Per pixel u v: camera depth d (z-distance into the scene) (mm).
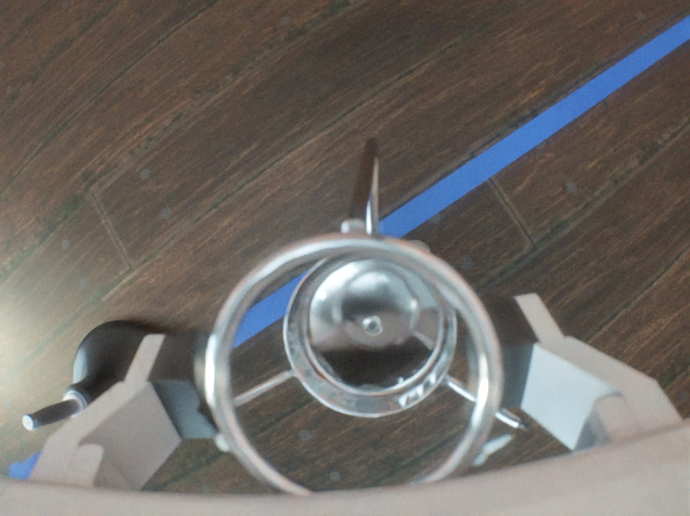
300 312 125
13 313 253
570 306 217
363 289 125
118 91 253
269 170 238
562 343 77
